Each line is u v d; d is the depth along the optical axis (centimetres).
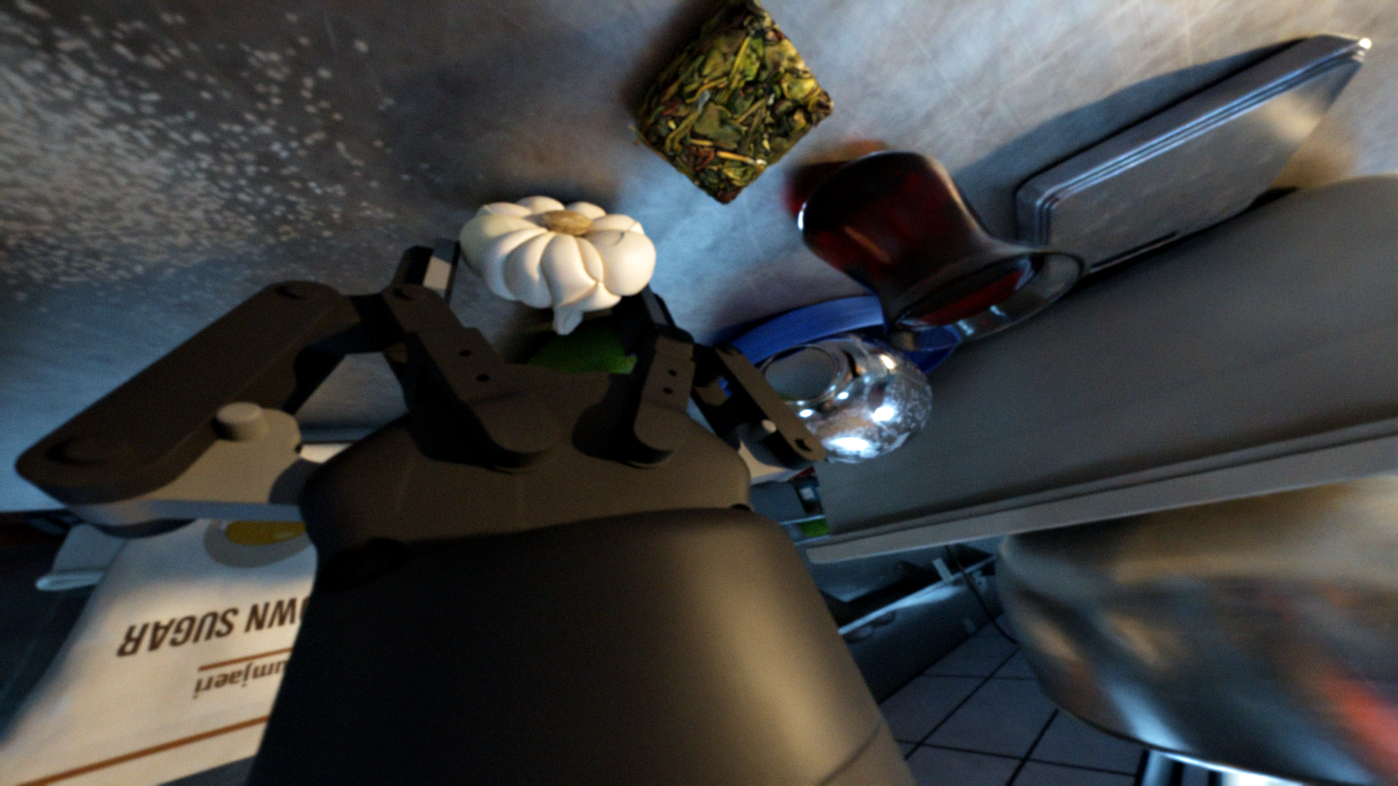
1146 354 26.0
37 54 9.1
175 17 9.0
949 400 34.8
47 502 29.4
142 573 20.1
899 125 15.1
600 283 12.6
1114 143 17.4
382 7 9.5
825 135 14.8
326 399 24.3
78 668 17.8
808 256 21.0
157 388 6.0
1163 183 18.7
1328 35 14.7
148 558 20.5
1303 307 21.7
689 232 17.9
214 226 13.4
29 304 14.7
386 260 16.0
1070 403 28.3
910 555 484.2
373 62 10.4
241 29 9.4
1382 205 20.7
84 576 198.8
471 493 6.8
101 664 18.0
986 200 19.8
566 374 10.1
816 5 11.1
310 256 15.2
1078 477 26.7
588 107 12.4
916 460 35.7
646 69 11.7
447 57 10.6
